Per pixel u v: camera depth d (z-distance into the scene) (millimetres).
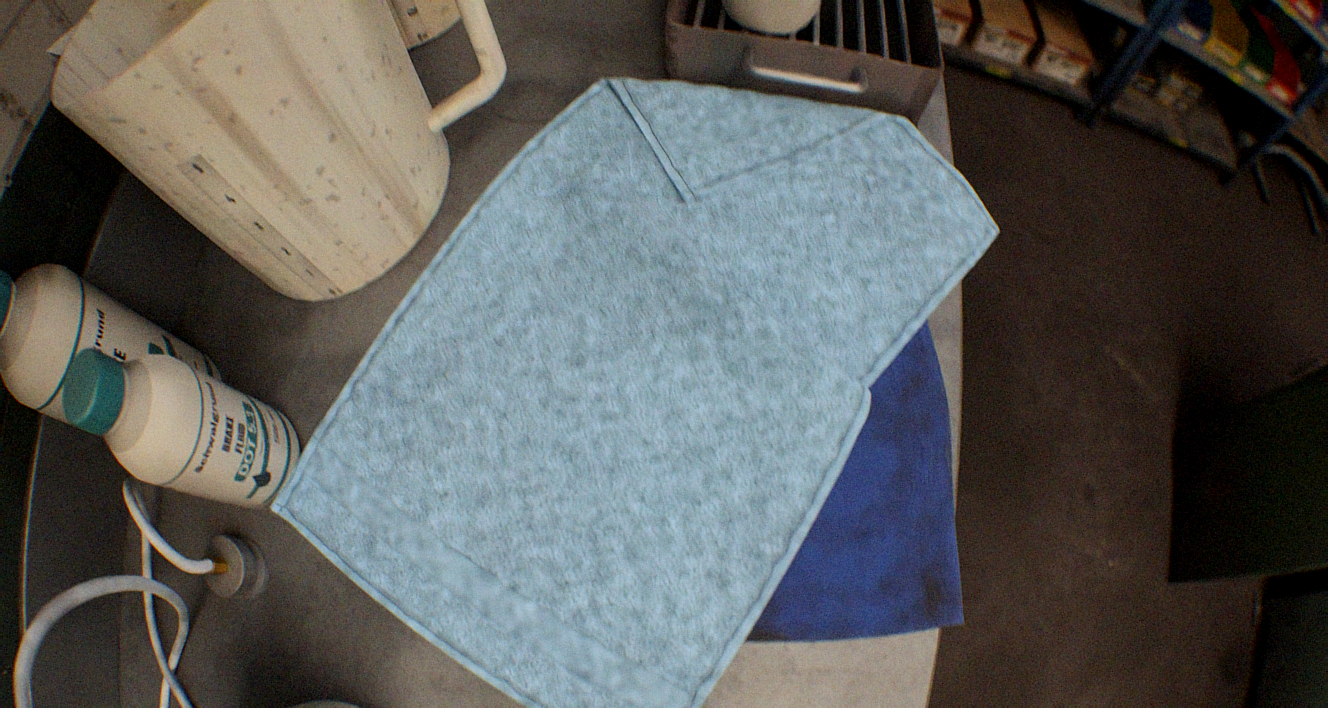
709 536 356
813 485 363
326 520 357
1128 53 1223
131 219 328
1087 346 1347
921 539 357
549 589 347
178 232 388
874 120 417
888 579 350
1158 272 1415
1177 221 1472
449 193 431
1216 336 1357
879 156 434
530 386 383
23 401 202
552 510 361
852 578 351
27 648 109
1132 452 1265
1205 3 1006
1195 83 1334
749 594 346
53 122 230
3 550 214
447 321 396
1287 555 743
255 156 252
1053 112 1574
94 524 310
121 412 215
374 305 405
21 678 97
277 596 344
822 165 430
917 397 383
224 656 328
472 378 384
